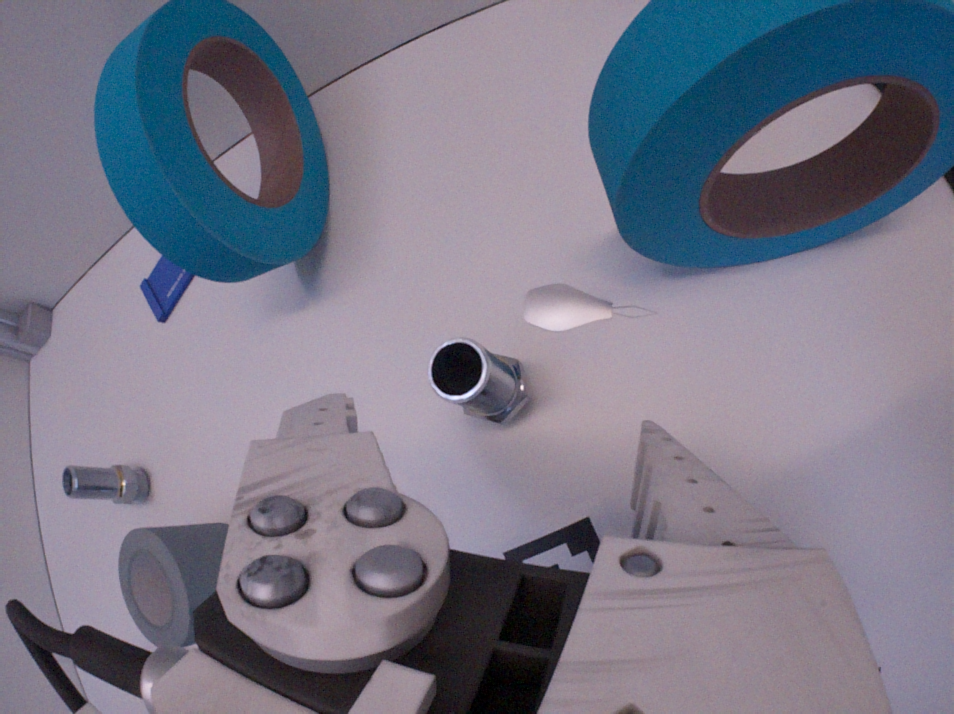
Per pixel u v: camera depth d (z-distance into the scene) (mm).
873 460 130
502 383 139
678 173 97
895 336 136
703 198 109
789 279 154
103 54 156
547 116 198
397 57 234
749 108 75
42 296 289
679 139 85
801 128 162
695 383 158
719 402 154
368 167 220
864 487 130
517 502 168
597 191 184
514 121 202
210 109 226
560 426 169
